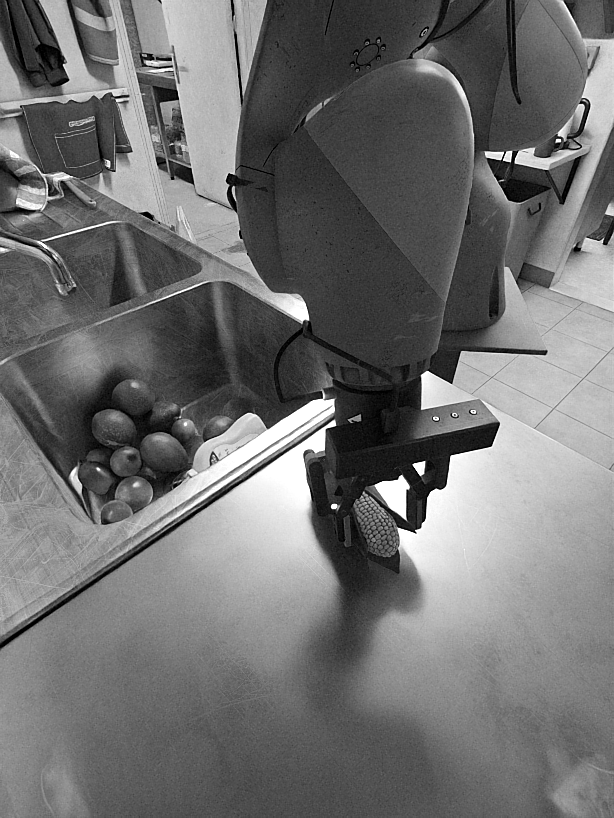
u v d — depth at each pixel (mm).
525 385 2031
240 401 944
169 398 984
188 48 3185
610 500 501
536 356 2191
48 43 2055
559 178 2377
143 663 385
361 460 300
